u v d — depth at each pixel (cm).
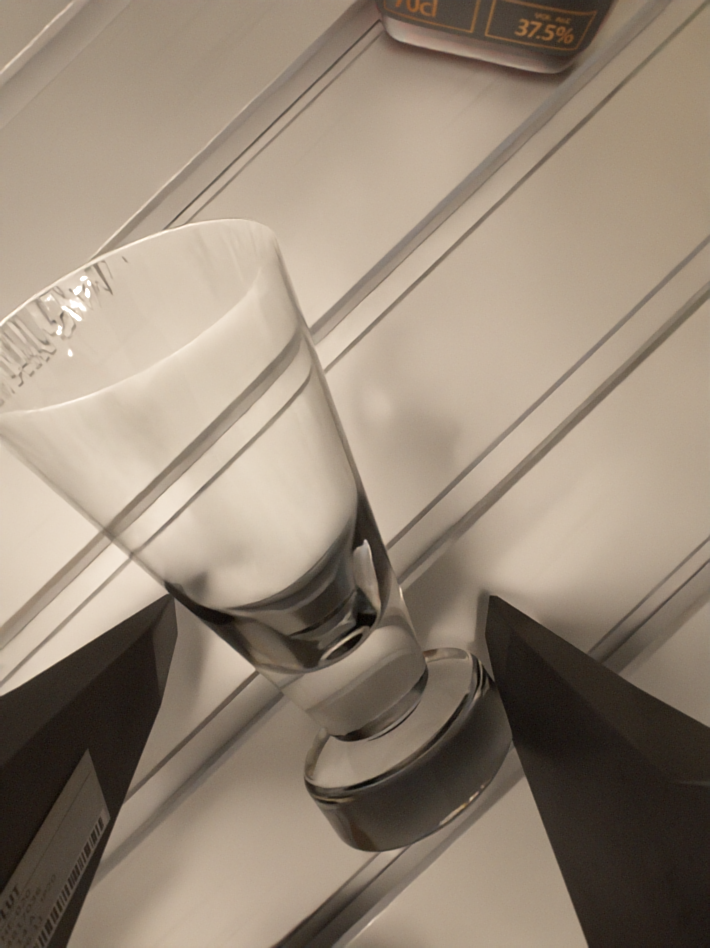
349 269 14.5
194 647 14.4
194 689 14.4
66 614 15.8
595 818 8.3
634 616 15.2
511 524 14.2
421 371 14.3
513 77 14.4
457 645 14.1
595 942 8.4
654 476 14.1
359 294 14.9
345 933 14.2
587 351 14.2
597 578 14.0
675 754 7.3
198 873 14.2
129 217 14.7
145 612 11.2
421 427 14.3
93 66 14.9
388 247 14.5
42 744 7.6
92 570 15.8
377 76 14.6
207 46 14.8
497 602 11.9
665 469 14.0
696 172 14.2
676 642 13.9
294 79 15.0
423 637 14.2
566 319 14.2
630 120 14.3
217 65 14.7
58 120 14.9
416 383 14.3
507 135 14.4
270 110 15.3
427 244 15.6
